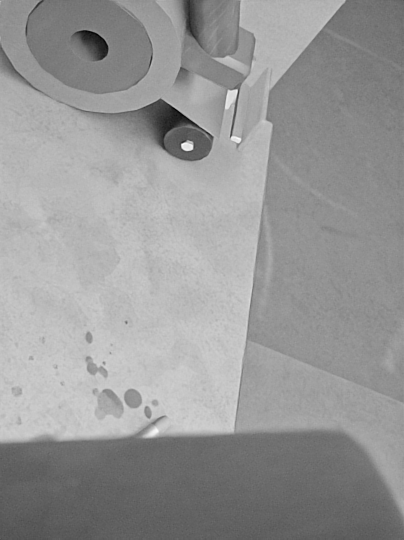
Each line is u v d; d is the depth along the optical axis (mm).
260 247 1732
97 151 527
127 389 451
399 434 1651
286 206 1832
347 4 2380
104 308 470
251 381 1546
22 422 414
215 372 484
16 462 53
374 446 1606
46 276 463
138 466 52
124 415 442
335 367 1661
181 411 460
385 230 1950
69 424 425
